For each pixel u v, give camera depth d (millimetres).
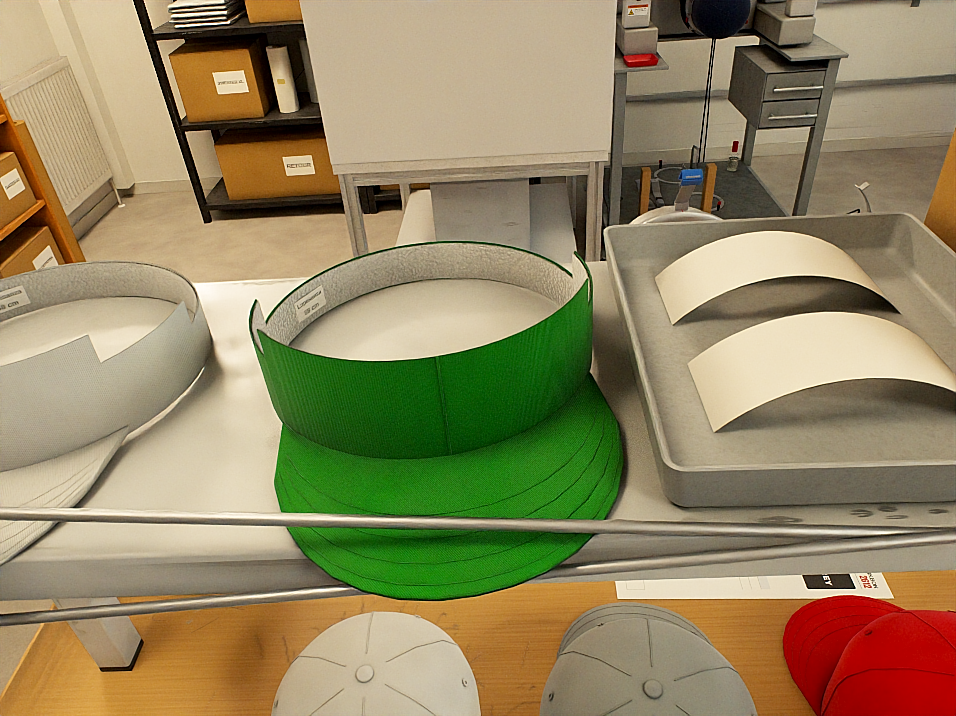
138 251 3561
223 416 385
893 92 3818
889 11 3584
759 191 3135
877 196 3503
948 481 291
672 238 475
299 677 621
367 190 3662
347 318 458
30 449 347
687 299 424
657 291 454
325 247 3456
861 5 3569
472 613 789
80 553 314
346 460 339
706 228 471
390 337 437
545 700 614
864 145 3977
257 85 3415
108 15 3635
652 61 2479
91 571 318
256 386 405
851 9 3581
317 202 3706
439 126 2083
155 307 486
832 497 301
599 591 801
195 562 313
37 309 492
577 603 791
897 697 572
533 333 319
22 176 2909
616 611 774
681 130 3951
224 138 3656
